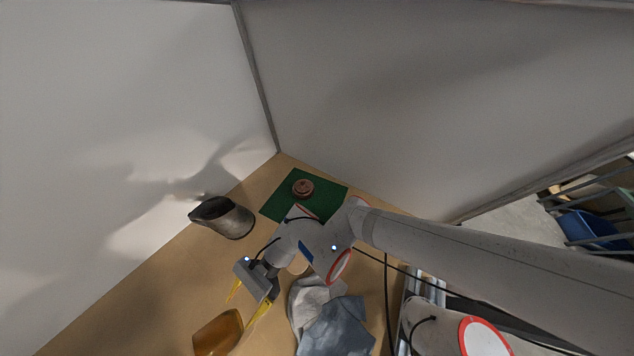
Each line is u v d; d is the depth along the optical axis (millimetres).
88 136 307
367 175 677
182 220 591
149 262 518
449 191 498
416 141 442
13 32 199
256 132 747
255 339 403
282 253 289
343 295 481
